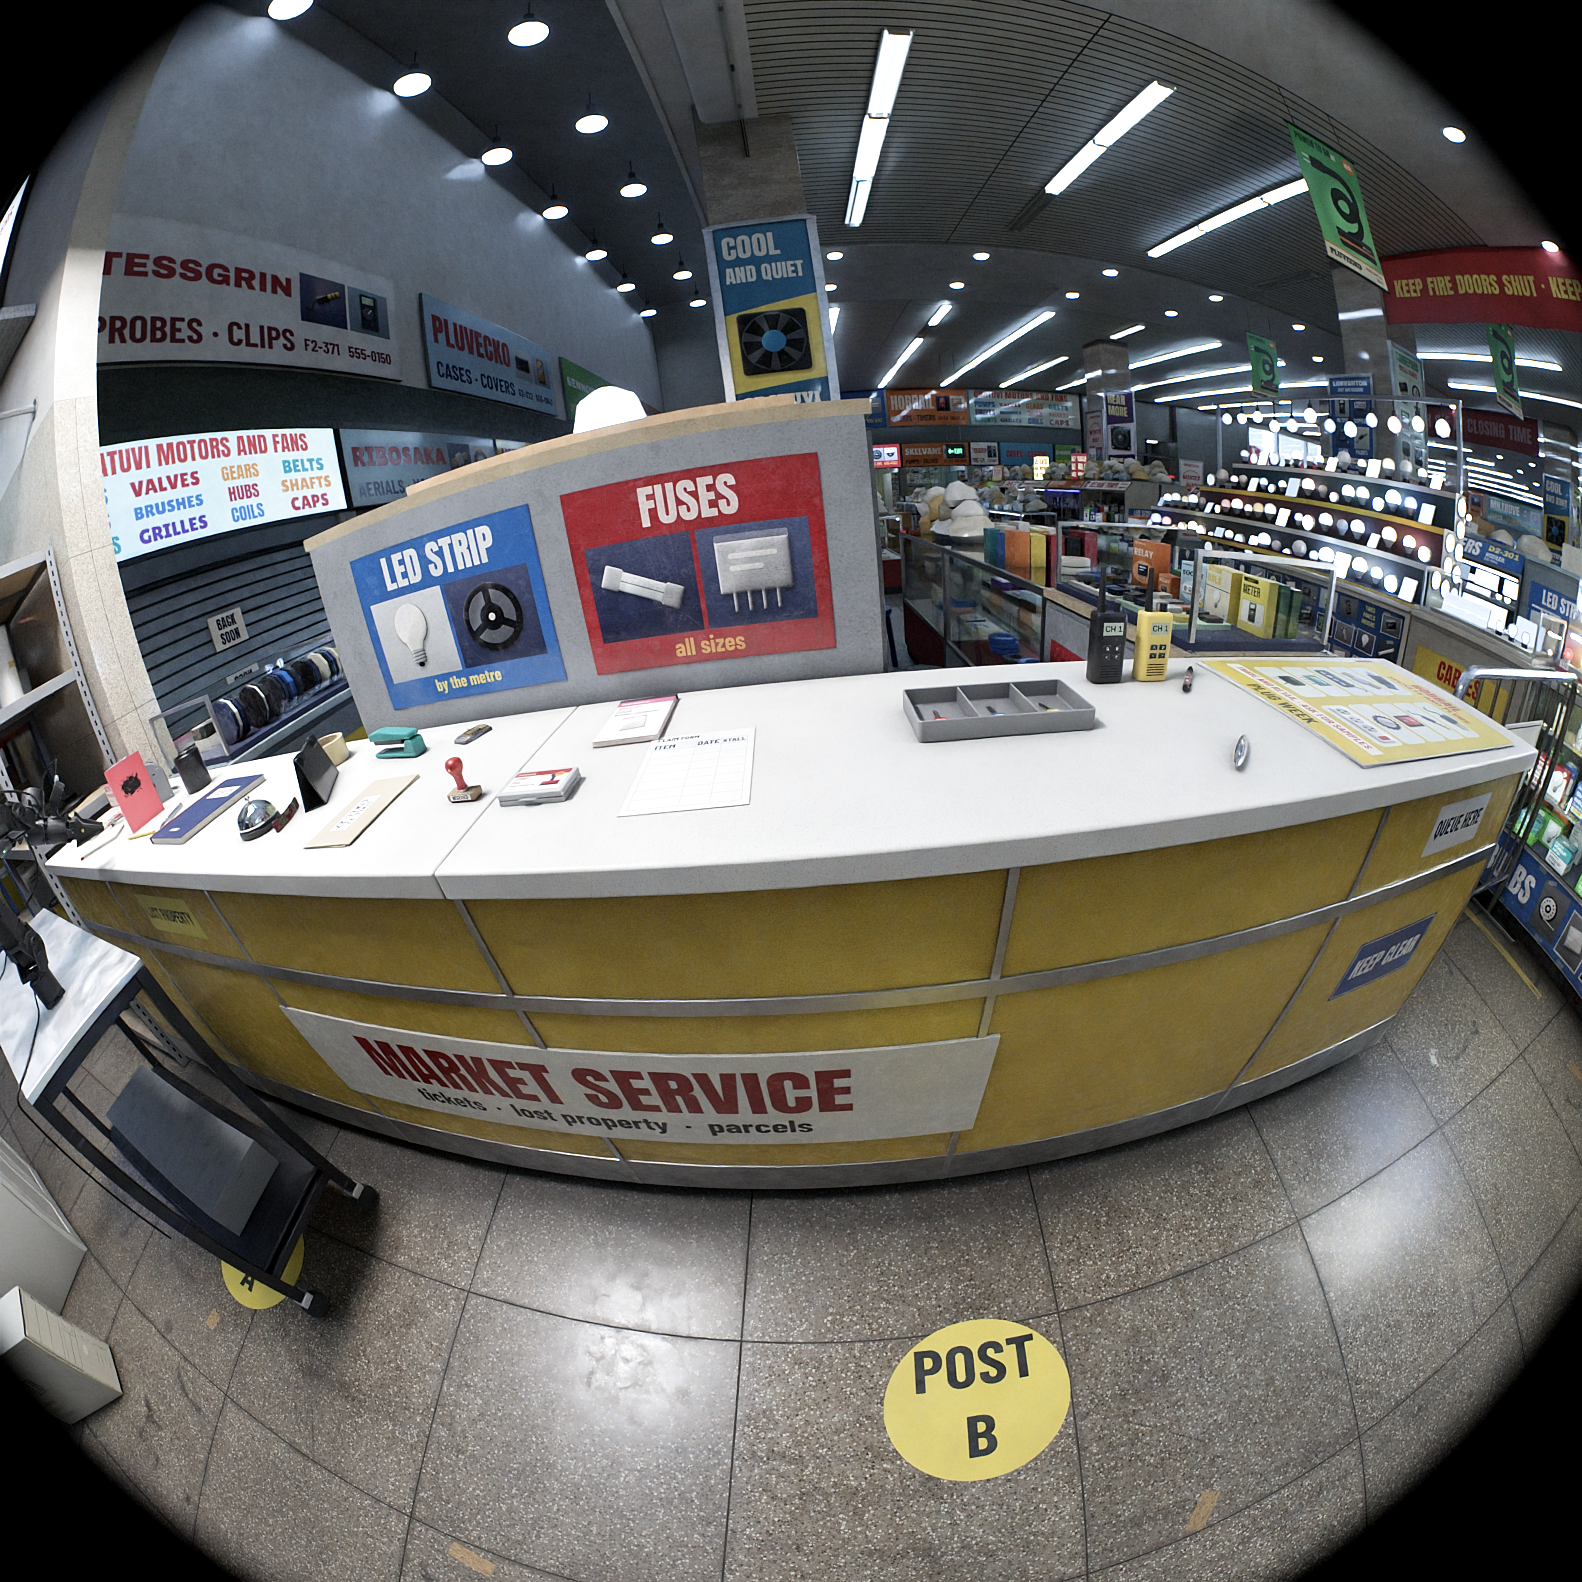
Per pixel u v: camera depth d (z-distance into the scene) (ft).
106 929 2.679
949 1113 2.473
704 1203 3.244
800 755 2.244
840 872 1.672
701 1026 2.178
